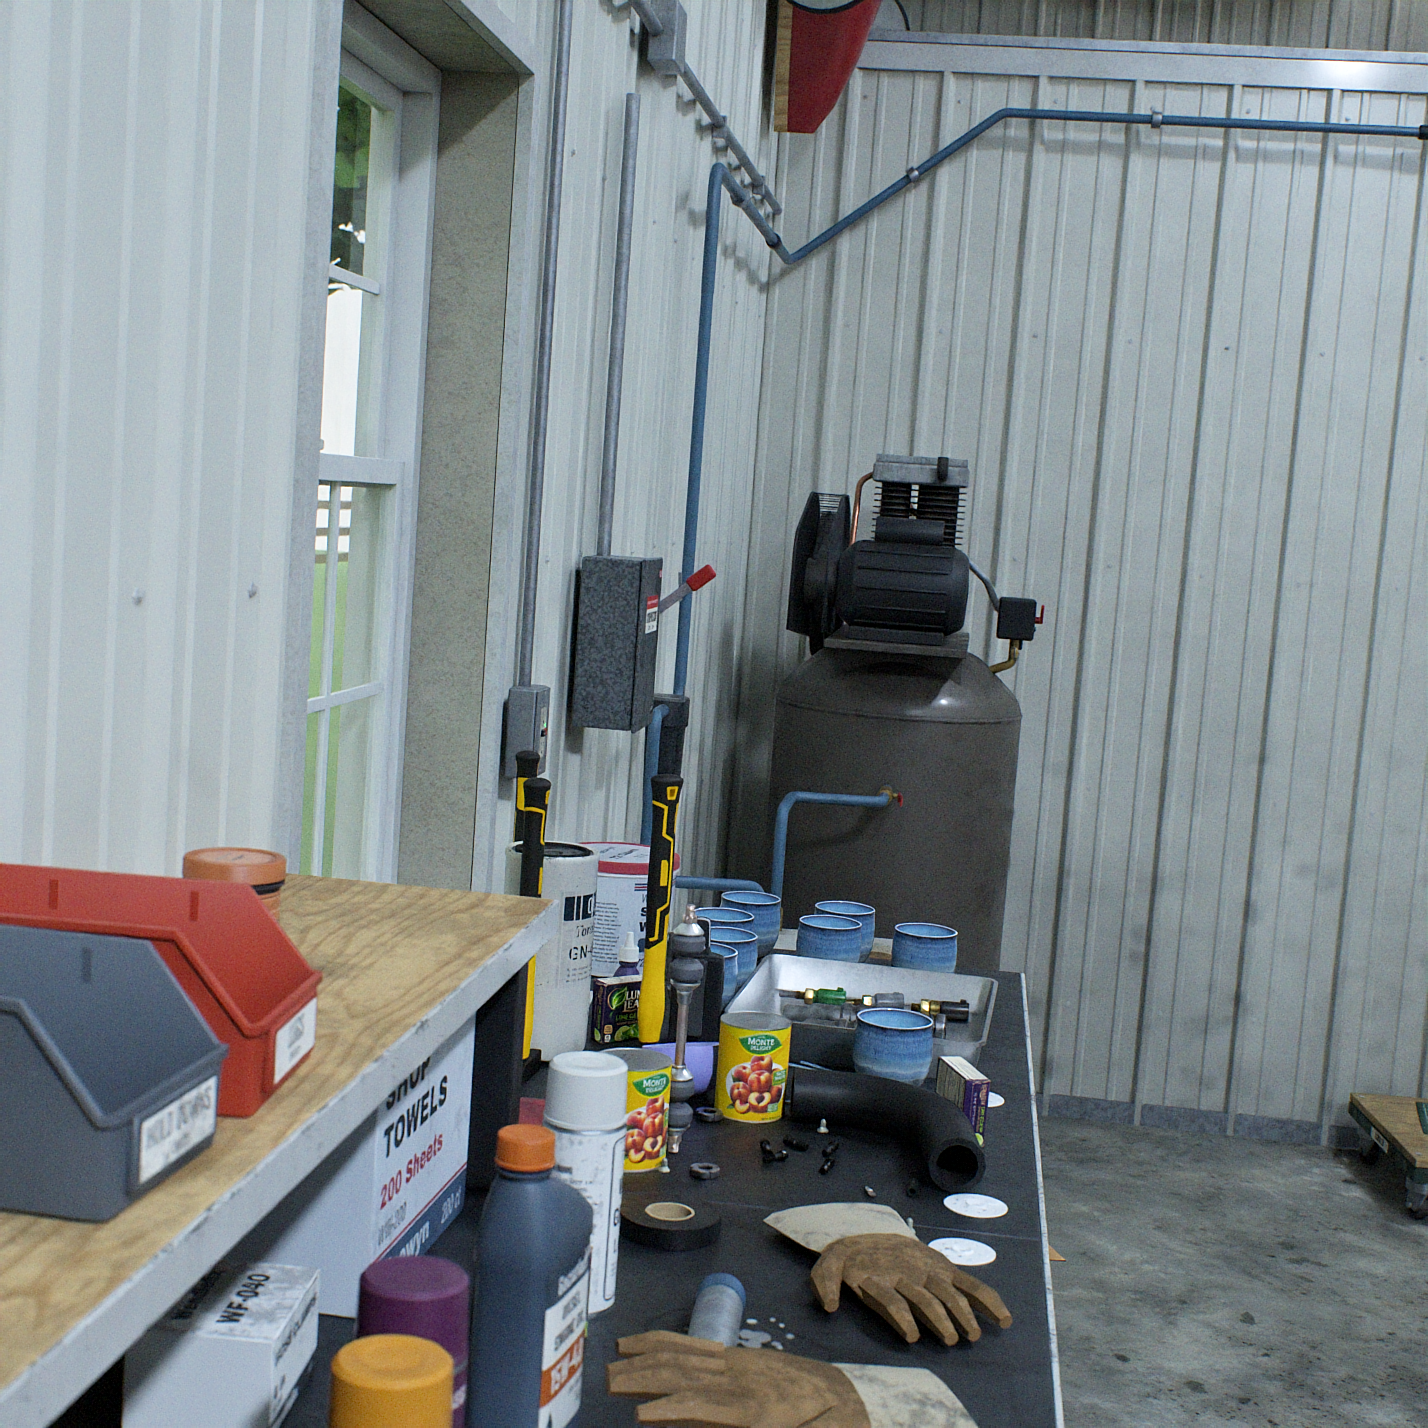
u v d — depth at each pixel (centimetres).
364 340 272.3
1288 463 542.8
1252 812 553.2
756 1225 182.5
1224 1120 560.7
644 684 335.9
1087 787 558.3
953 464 505.5
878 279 552.4
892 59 544.1
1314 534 543.8
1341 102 531.5
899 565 471.1
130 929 116.0
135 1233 99.1
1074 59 537.8
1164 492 547.6
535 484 283.9
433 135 269.1
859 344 554.4
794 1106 211.7
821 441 557.0
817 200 552.1
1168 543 549.1
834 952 270.9
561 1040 227.7
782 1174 196.9
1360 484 540.5
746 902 283.8
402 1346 105.2
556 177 279.3
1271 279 538.7
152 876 130.4
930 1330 161.8
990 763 482.5
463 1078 177.2
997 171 545.4
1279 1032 558.1
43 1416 84.9
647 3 331.9
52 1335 87.0
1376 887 550.6
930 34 541.7
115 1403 139.3
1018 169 544.6
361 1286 113.5
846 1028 234.4
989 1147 210.1
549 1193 129.4
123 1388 134.5
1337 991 553.1
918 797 475.3
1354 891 550.0
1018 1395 151.0
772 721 568.0
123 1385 134.5
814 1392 136.5
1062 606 554.1
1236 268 539.6
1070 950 563.6
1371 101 531.0
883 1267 167.1
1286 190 536.0
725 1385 135.0
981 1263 176.9
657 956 229.9
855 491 558.9
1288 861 552.8
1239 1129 560.4
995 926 494.5
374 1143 154.4
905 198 548.9
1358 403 538.9
